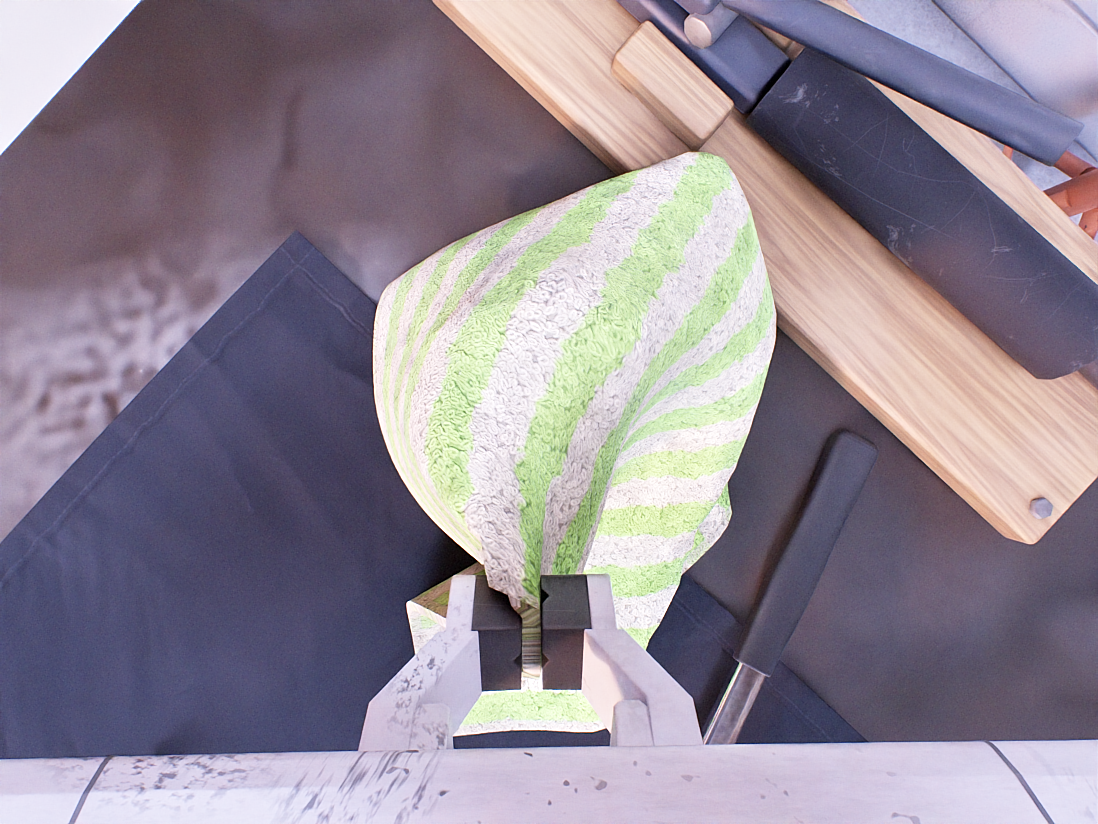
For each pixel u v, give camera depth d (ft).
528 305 0.547
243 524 0.915
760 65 0.812
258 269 0.905
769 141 0.823
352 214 0.912
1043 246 0.779
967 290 0.802
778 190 0.870
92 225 0.902
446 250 0.759
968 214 0.766
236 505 0.913
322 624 0.922
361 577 0.922
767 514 0.943
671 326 0.612
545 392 0.539
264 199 0.908
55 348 0.906
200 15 0.898
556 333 0.543
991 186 0.878
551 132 0.917
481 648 0.456
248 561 0.916
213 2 0.898
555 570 0.544
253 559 0.916
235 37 0.900
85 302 0.905
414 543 0.923
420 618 0.854
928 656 0.956
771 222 0.871
